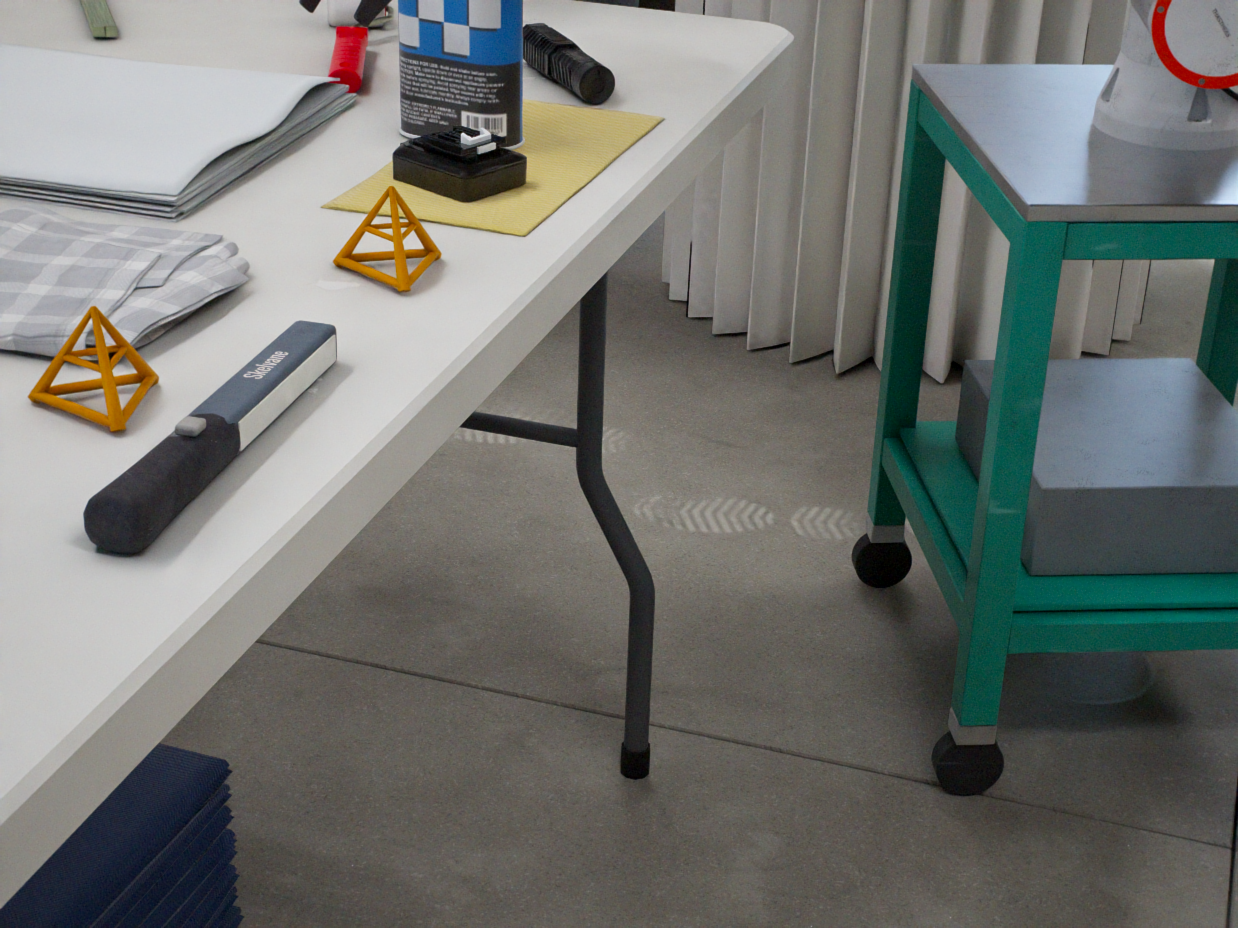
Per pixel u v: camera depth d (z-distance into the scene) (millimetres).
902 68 2831
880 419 2320
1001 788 2056
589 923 1843
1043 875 1930
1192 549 2007
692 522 2551
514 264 1293
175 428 987
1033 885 1916
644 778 2049
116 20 1804
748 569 2447
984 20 2713
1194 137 1898
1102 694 2222
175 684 876
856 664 2260
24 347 1128
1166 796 2054
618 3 3153
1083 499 1969
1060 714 2183
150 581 915
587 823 1978
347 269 1274
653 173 1479
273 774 2034
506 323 1215
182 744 2076
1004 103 2026
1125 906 1893
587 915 1853
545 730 2121
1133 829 2002
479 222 1355
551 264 1295
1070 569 2004
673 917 1855
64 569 922
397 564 2428
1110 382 2195
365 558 2439
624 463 2696
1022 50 2761
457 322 1202
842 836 1974
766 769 2071
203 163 1379
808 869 1925
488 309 1222
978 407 2182
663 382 2940
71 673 844
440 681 2199
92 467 1015
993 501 1877
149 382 1091
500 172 1402
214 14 1837
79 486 996
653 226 3545
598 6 1917
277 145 1477
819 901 1883
